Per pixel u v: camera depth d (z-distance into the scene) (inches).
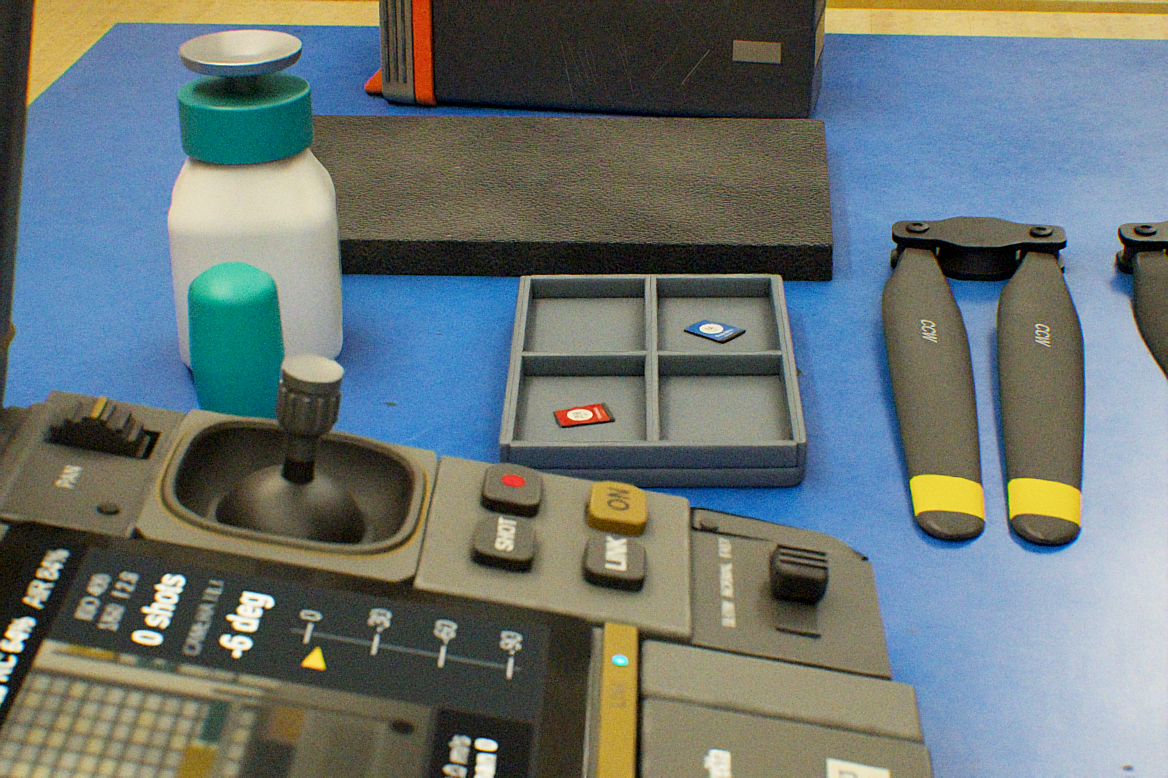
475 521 18.03
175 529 17.08
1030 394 24.69
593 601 17.23
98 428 17.99
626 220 29.15
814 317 27.38
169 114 35.06
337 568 16.99
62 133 34.29
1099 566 21.73
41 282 28.79
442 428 24.72
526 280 27.23
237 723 14.90
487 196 30.05
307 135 25.35
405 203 29.85
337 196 30.14
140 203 31.41
